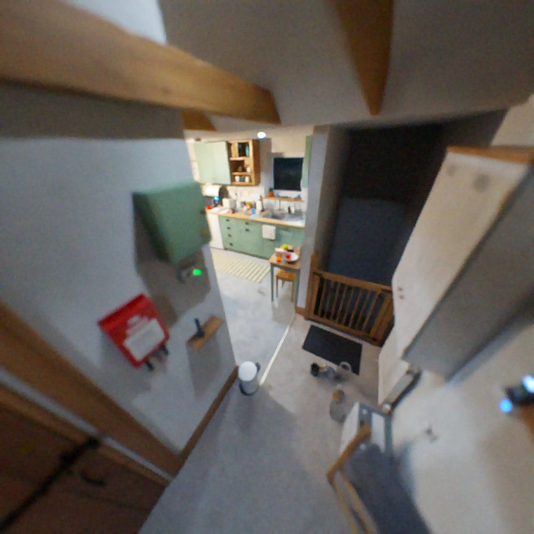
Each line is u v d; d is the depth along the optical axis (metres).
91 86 0.478
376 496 0.692
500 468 0.580
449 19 0.707
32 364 0.532
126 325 0.722
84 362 0.664
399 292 1.264
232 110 0.929
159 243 0.755
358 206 2.939
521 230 0.543
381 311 1.840
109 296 0.686
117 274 0.693
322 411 1.608
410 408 1.195
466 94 0.914
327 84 1.049
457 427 0.785
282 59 0.993
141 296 0.793
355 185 2.817
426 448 0.944
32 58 0.392
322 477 1.291
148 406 0.971
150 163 0.706
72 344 0.620
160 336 0.879
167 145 0.747
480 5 0.657
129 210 0.679
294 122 1.362
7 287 0.472
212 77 0.786
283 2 0.787
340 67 0.954
